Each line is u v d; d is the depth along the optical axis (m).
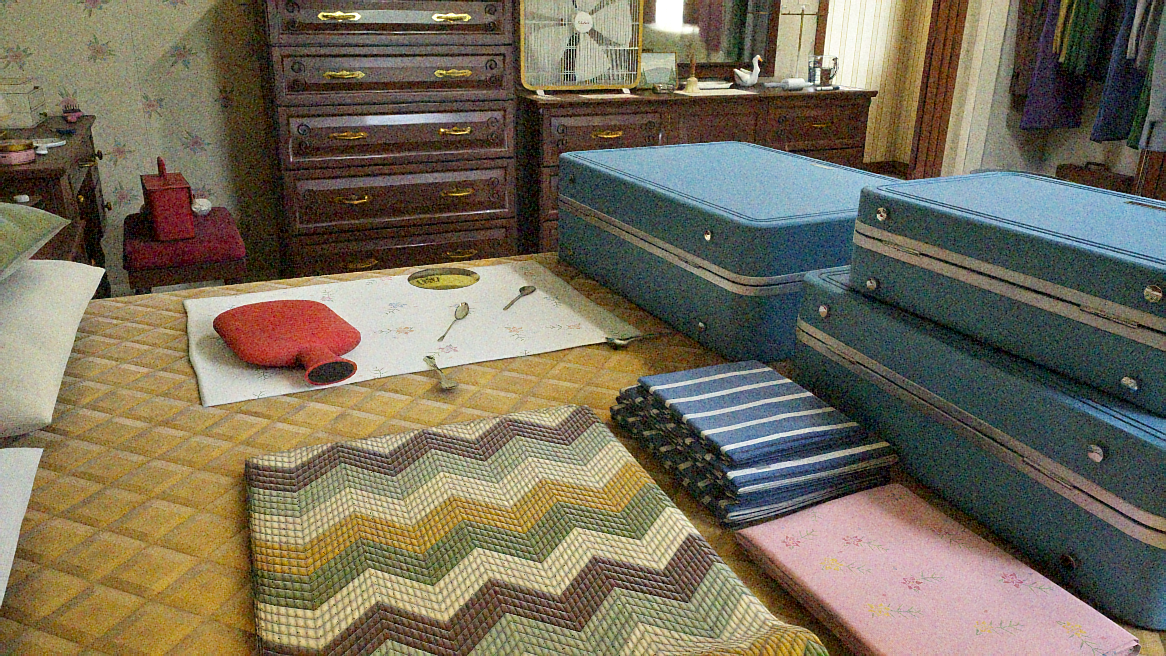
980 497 0.986
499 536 0.921
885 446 1.055
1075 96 4.896
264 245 3.580
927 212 1.060
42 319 1.242
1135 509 0.809
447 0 3.104
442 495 0.994
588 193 1.785
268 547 0.900
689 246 1.479
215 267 2.687
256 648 0.789
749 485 0.969
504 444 1.106
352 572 0.857
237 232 2.803
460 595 0.829
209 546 0.931
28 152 2.225
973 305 1.019
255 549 0.901
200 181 3.401
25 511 0.889
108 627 0.810
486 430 1.138
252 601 0.849
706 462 1.020
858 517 0.952
